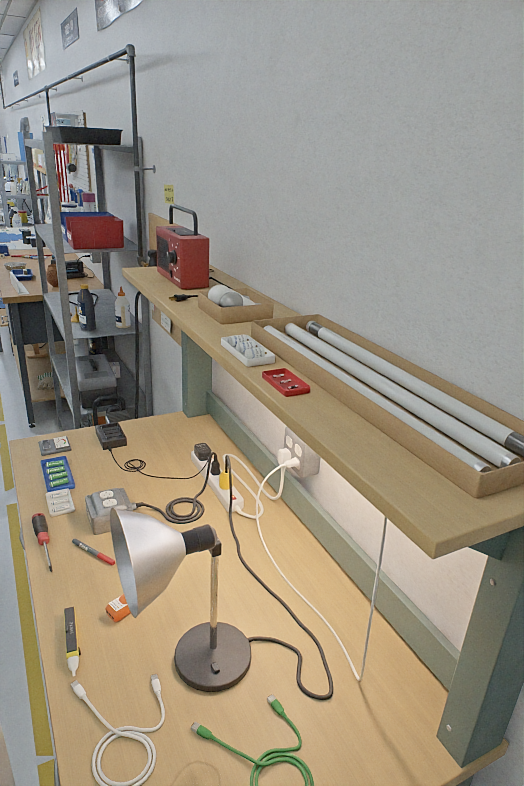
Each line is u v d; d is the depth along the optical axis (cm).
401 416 78.2
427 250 93.3
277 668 103.6
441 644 98.7
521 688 86.3
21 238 492.3
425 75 88.0
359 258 110.5
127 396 290.9
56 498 148.0
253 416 170.4
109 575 123.3
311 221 124.4
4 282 348.3
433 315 94.3
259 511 147.6
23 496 148.4
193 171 185.1
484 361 85.9
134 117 211.5
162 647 106.6
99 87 287.6
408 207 95.9
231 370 101.1
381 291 105.9
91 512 134.9
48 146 217.3
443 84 85.0
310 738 91.6
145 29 207.7
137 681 99.7
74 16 315.0
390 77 95.1
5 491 294.2
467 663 83.1
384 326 106.6
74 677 99.8
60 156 399.0
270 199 140.0
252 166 146.2
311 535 139.5
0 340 474.3
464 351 89.3
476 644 80.8
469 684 83.4
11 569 242.1
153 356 270.1
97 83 290.3
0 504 283.8
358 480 68.6
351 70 104.1
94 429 184.2
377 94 98.7
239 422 172.8
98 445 174.8
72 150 375.8
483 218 82.0
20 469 160.2
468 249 85.4
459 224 86.3
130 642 107.3
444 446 71.1
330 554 133.4
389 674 103.6
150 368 276.4
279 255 140.2
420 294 96.4
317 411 84.3
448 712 88.9
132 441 178.2
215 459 155.4
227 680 98.9
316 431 78.3
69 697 96.2
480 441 72.6
